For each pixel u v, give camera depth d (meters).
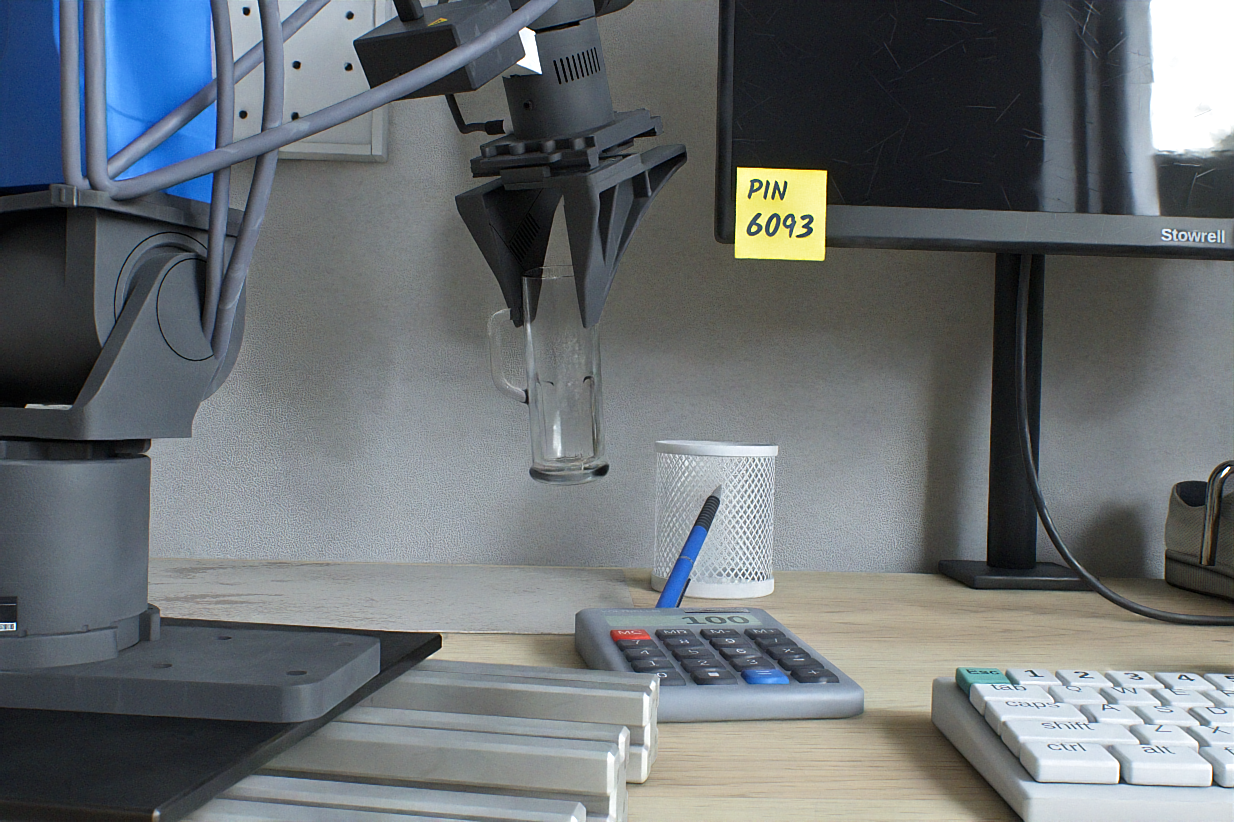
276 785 0.289
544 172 0.627
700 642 0.532
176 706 0.324
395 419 0.910
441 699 0.400
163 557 0.902
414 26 0.561
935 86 0.667
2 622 0.334
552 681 0.401
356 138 0.881
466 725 0.348
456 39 0.543
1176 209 0.670
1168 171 0.671
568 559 0.917
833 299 0.925
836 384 0.925
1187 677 0.449
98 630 0.345
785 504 0.924
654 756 0.409
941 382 0.929
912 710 0.495
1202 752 0.378
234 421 0.904
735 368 0.922
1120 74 0.672
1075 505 0.935
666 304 0.919
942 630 0.672
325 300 0.906
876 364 0.927
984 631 0.673
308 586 0.753
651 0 0.916
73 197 0.328
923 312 0.928
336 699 0.341
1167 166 0.671
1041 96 0.670
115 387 0.339
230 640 0.377
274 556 0.906
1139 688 0.436
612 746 0.329
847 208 0.662
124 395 0.342
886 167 0.663
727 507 0.834
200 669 0.338
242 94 0.877
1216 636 0.677
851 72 0.665
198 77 0.385
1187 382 0.938
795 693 0.473
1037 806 0.355
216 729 0.314
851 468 0.926
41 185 0.357
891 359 0.927
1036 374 0.862
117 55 0.355
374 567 0.842
